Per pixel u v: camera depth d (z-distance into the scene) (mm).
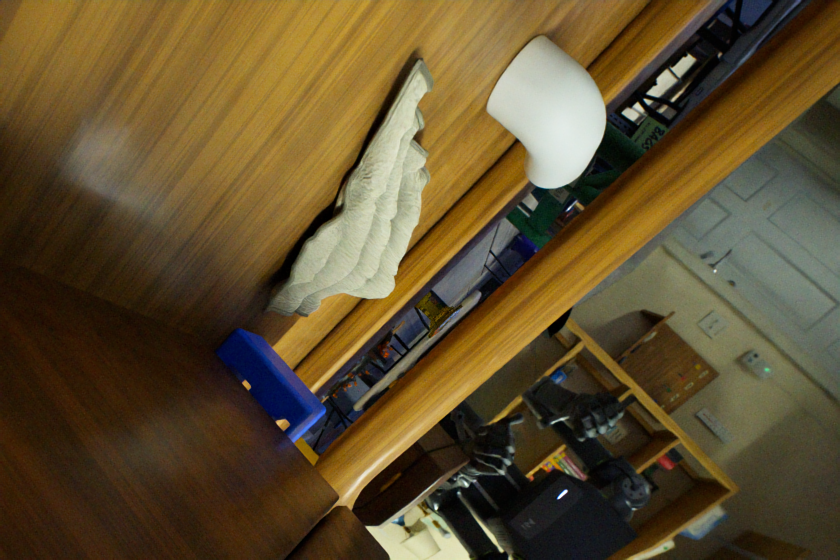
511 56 179
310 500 135
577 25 200
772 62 211
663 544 249
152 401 98
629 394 244
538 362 253
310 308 200
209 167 113
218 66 93
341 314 291
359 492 289
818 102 213
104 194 98
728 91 216
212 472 95
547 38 182
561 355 250
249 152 118
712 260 228
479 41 155
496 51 168
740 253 225
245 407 155
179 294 147
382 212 171
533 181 220
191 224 125
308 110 122
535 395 256
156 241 120
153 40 81
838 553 231
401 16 119
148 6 76
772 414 230
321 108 125
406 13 120
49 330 85
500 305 250
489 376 258
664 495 246
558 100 178
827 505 230
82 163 89
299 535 107
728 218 225
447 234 274
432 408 266
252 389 193
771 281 224
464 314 1996
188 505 78
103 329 106
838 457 226
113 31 75
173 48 84
